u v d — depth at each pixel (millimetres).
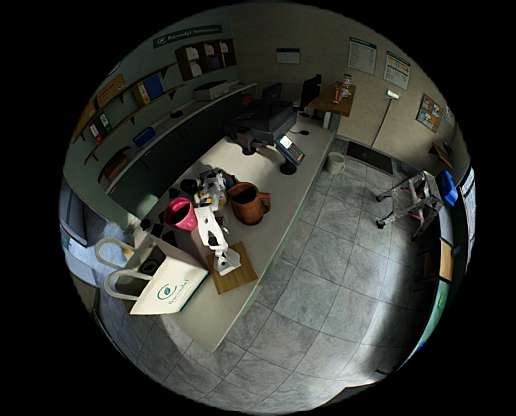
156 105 1353
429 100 800
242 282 485
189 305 451
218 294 464
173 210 587
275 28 1150
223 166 845
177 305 400
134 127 1237
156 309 304
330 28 835
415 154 1699
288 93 2218
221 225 602
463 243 557
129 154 1233
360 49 948
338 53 1205
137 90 877
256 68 1995
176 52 992
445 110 593
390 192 1449
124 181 1130
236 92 1989
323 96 1048
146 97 1010
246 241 587
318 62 1492
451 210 1003
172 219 576
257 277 494
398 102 1290
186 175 837
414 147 1628
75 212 1549
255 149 899
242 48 1670
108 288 151
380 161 2013
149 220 644
